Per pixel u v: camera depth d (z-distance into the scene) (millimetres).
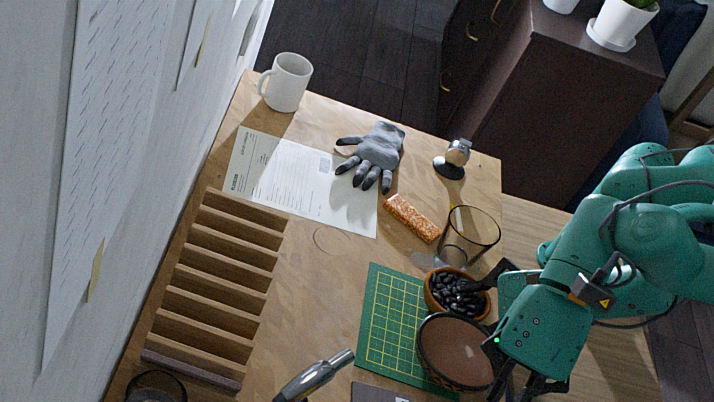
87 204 468
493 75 2572
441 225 1489
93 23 339
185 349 1075
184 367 1006
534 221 1707
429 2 4038
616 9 2221
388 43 3648
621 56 2274
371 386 1178
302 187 1462
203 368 1089
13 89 272
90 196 469
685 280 970
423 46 3712
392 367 1221
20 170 313
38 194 354
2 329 375
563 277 986
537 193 2631
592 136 2438
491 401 1007
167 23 525
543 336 991
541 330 992
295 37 3478
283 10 3611
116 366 1098
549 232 1694
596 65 2278
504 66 2479
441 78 3164
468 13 3314
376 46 3602
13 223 330
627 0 2231
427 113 3331
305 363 1188
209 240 1246
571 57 2279
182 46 644
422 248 1431
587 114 2391
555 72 2322
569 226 1015
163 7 490
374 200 1489
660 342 2723
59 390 632
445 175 1592
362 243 1400
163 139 734
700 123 2933
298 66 1597
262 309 1190
